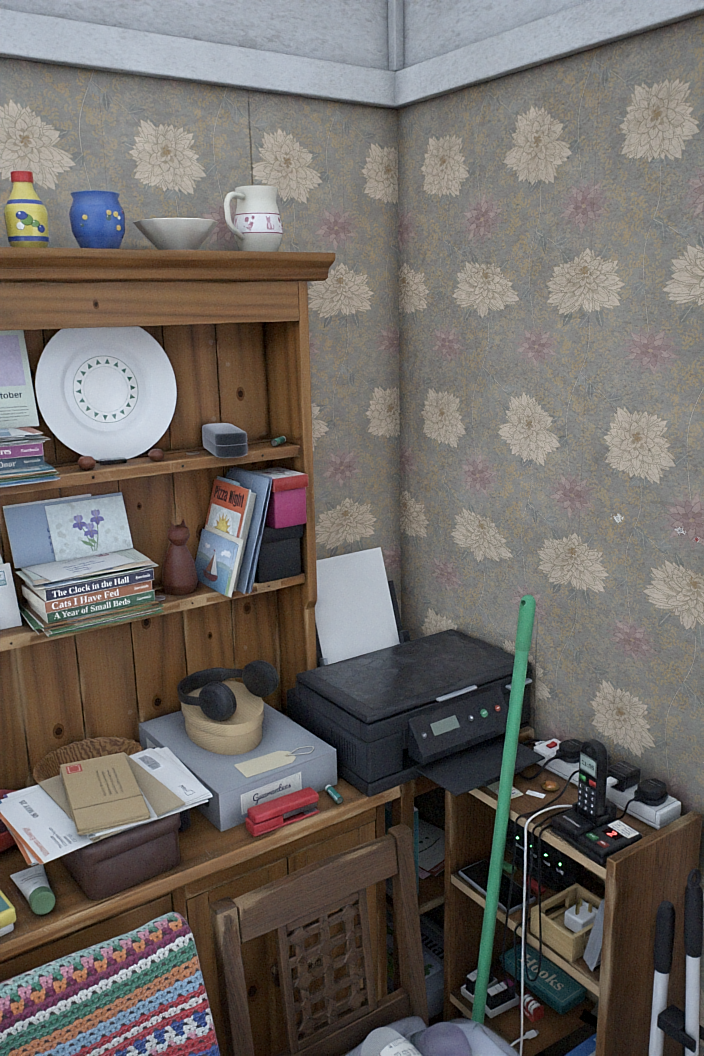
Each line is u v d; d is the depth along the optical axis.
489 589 1.942
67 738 1.740
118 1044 1.289
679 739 1.584
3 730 1.663
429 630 2.146
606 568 1.660
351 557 2.003
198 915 1.518
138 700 1.813
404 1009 1.618
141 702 1.818
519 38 1.603
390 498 2.142
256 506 1.713
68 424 1.589
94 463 1.554
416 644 1.954
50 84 1.531
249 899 1.420
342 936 1.534
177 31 1.638
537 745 1.770
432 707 1.702
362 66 1.850
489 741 1.781
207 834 1.553
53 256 1.384
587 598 1.711
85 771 1.530
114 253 1.436
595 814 1.509
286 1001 1.477
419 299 1.982
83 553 1.643
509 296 1.754
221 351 1.769
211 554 1.772
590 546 1.684
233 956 1.404
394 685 1.747
